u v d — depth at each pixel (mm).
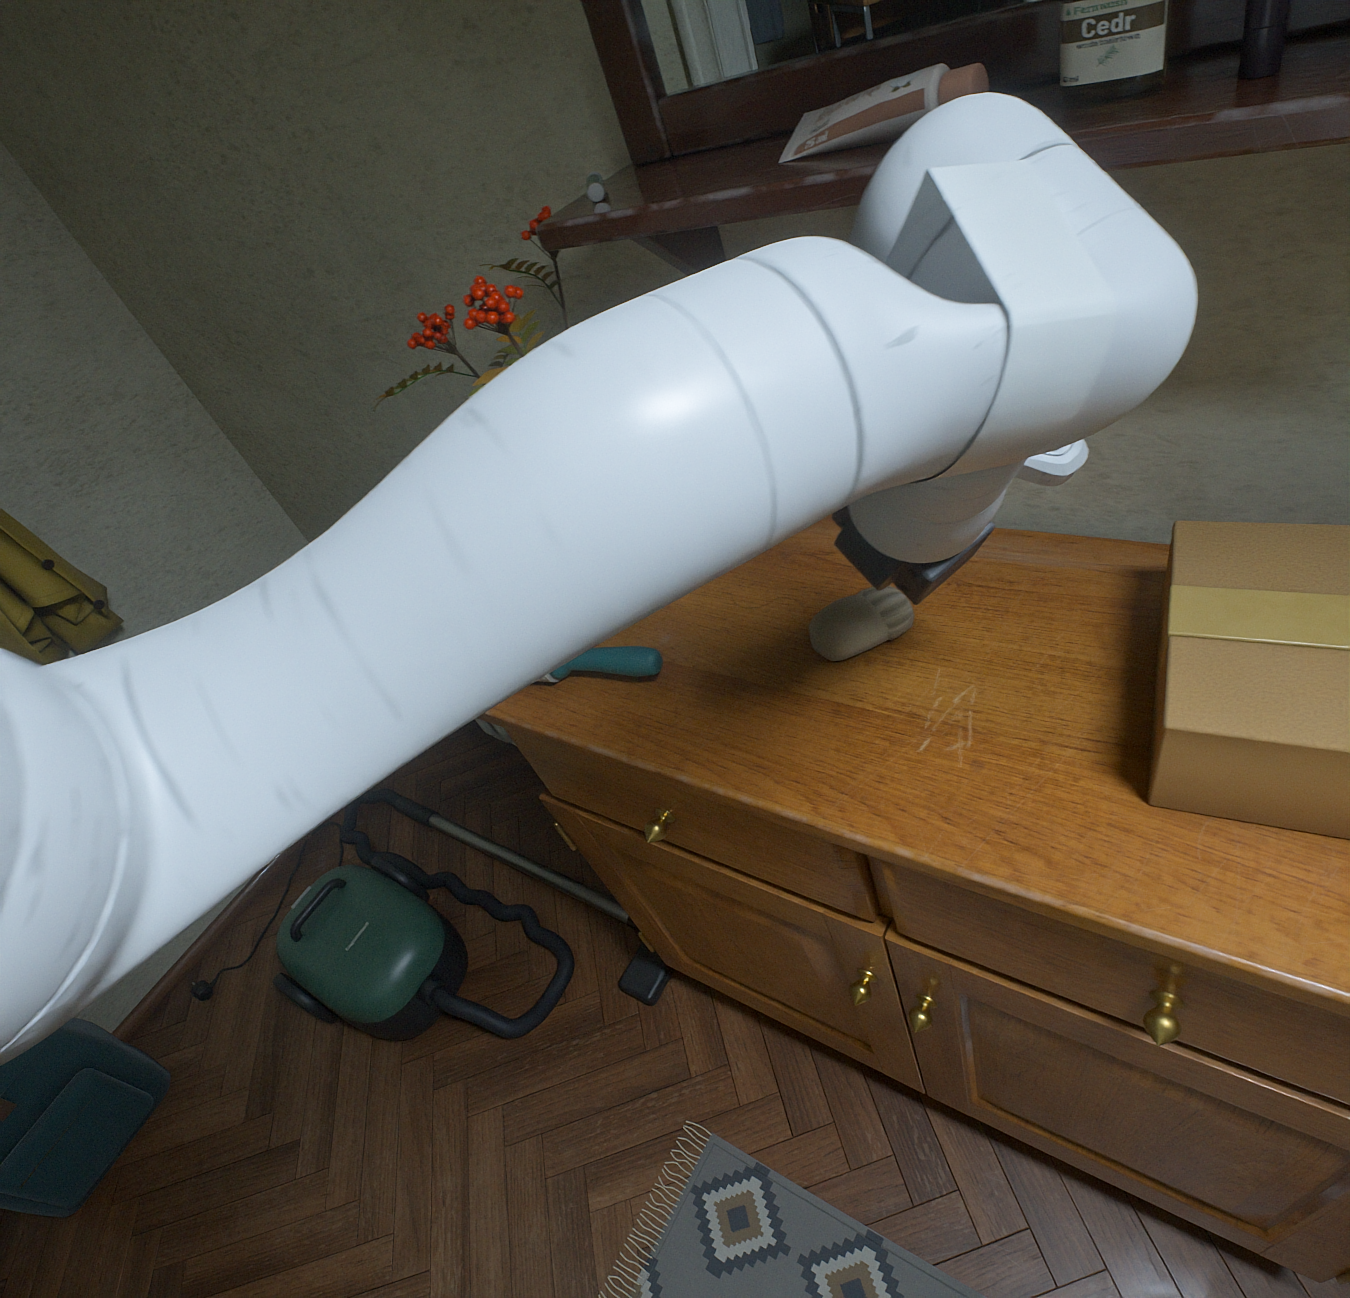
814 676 676
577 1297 1067
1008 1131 937
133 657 177
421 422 1177
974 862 512
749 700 679
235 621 177
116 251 1282
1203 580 509
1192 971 468
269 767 170
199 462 1567
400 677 169
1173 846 479
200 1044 1561
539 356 165
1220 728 431
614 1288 1062
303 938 1393
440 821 1766
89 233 1286
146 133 1012
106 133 1057
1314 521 605
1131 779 520
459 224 848
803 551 807
